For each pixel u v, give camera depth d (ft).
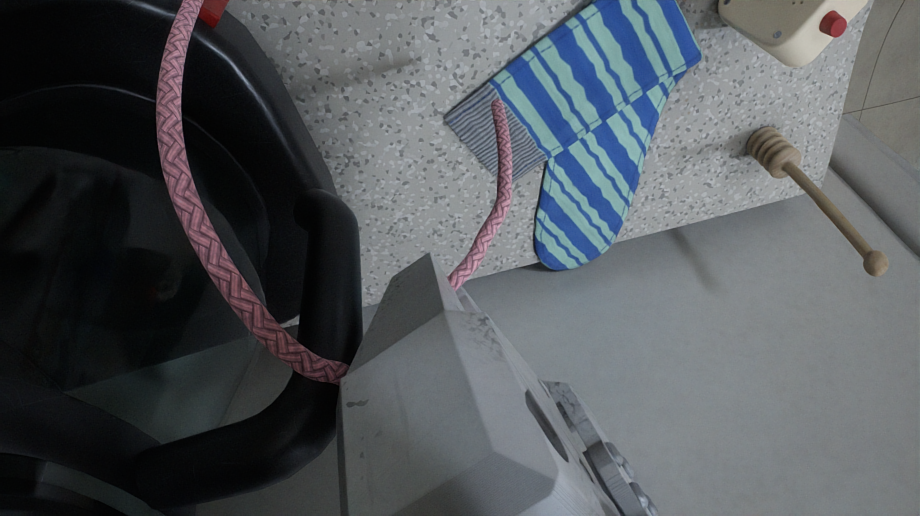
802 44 0.663
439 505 0.236
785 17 0.669
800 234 1.142
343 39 0.740
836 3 0.625
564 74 0.820
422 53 0.773
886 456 0.779
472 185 0.951
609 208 1.039
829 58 0.893
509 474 0.231
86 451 0.363
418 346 0.312
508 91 0.829
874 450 0.789
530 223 1.041
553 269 1.147
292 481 0.953
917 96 4.847
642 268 1.155
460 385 0.272
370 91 0.798
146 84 0.604
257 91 0.641
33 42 0.536
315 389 0.407
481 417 0.250
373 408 0.296
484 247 0.536
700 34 0.828
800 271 1.074
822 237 1.124
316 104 0.798
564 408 0.410
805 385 0.902
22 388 0.355
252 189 0.716
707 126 0.956
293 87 0.774
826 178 1.247
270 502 0.931
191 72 0.606
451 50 0.778
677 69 0.836
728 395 0.921
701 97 0.911
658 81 0.855
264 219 0.752
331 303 0.466
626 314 1.078
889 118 4.986
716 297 1.069
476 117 0.850
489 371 0.281
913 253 1.086
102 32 0.550
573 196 1.002
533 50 0.792
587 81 0.834
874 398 0.850
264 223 0.757
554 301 1.133
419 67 0.787
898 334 0.922
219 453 0.388
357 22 0.728
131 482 0.386
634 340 1.033
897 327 0.932
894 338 0.918
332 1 0.704
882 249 1.066
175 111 0.352
